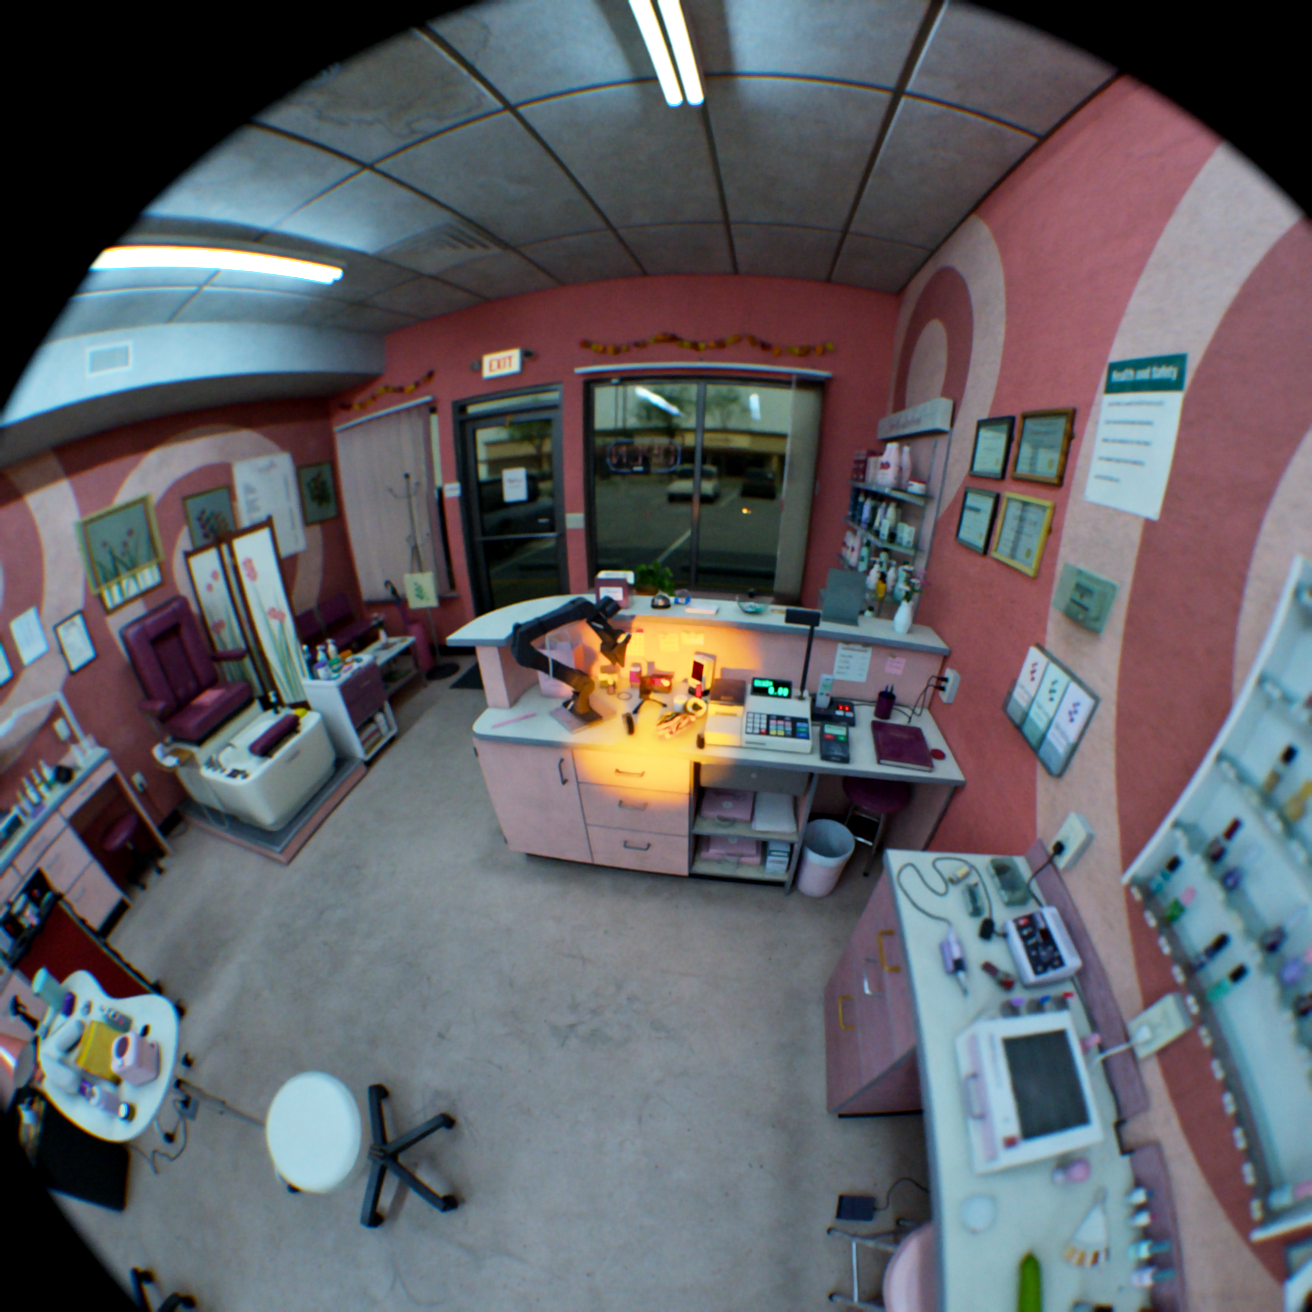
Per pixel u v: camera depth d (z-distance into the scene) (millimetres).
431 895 1770
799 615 1500
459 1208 810
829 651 1740
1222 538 418
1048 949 720
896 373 2151
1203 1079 348
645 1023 1445
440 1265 637
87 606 836
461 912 1726
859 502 2493
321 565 2902
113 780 1186
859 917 1867
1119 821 716
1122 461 626
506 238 1196
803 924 1833
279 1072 950
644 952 1684
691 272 1896
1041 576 1020
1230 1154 228
